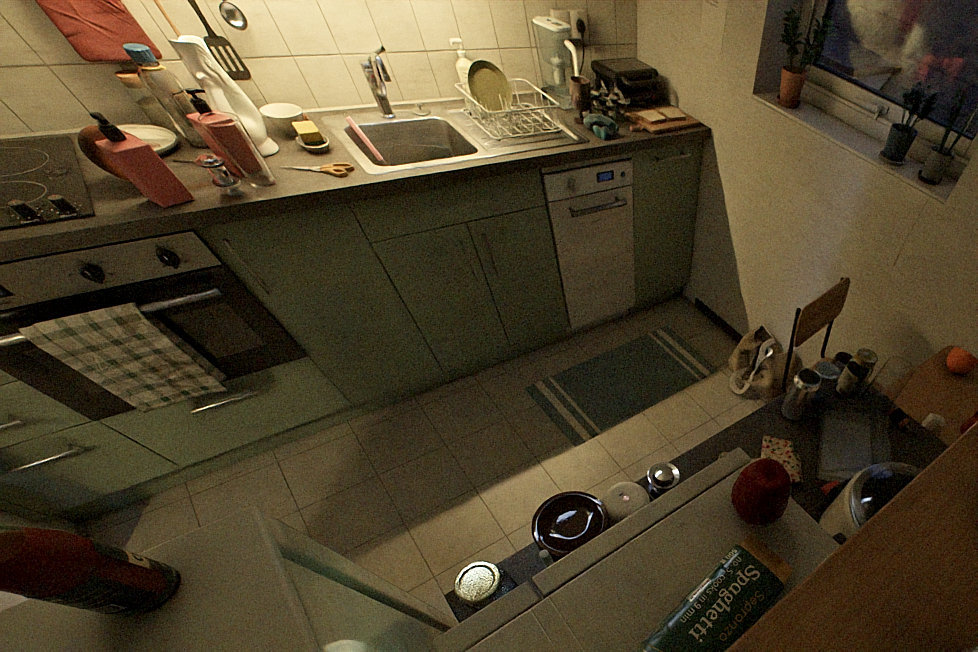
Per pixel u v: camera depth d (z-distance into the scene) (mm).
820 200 1683
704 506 525
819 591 198
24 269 1004
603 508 631
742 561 459
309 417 1692
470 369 2087
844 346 1958
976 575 215
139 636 309
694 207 2199
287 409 1618
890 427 1019
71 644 301
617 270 2152
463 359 1955
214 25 1241
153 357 1204
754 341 2220
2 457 1216
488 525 1696
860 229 1621
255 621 324
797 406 934
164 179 1062
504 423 1976
